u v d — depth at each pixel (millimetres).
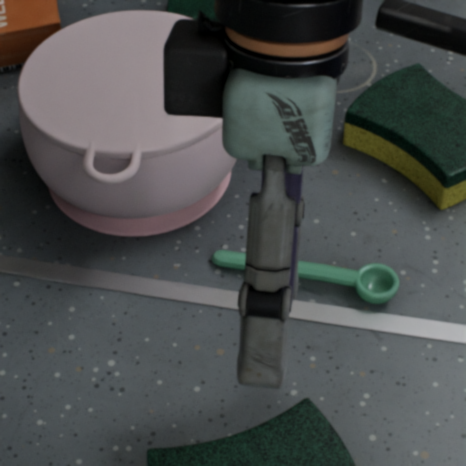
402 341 520
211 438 481
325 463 440
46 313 533
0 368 508
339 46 307
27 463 471
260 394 498
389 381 503
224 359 513
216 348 517
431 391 498
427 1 729
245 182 599
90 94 544
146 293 541
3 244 566
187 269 553
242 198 590
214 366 510
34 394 498
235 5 295
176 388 500
